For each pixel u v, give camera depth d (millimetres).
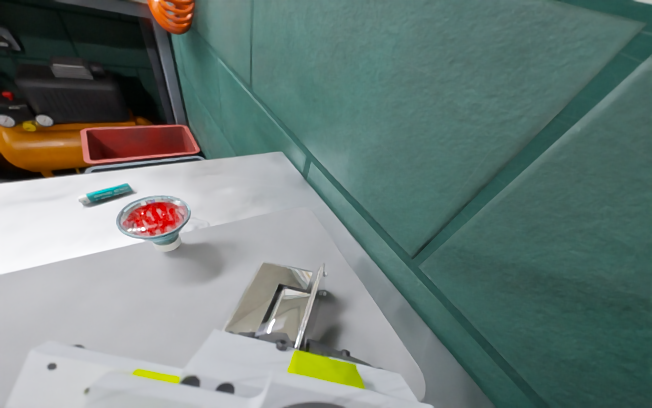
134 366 84
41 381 77
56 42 1093
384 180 243
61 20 1058
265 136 456
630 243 122
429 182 202
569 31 117
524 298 170
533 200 149
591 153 123
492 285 185
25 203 221
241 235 257
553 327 160
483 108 155
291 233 279
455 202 189
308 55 282
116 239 221
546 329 164
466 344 222
